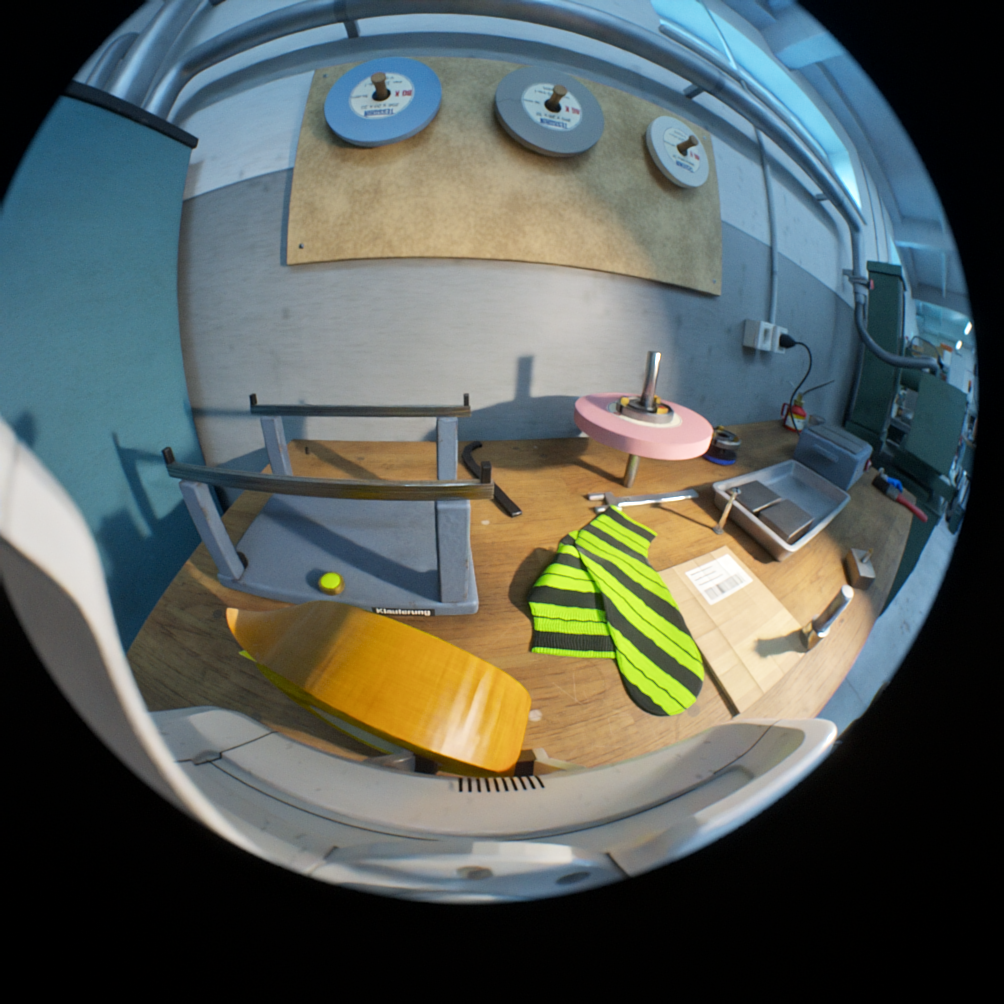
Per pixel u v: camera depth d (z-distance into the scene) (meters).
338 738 0.098
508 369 0.551
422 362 0.531
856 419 0.687
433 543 0.267
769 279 0.548
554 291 0.518
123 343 0.264
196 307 0.446
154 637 0.104
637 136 0.416
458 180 0.429
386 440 0.567
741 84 0.342
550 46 0.353
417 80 0.329
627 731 0.100
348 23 0.259
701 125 0.417
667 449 0.288
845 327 0.645
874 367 0.559
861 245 0.406
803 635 0.096
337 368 0.518
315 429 0.546
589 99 0.357
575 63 0.370
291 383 0.516
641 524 0.323
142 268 0.280
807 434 0.377
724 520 0.277
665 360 0.579
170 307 0.372
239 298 0.457
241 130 0.348
